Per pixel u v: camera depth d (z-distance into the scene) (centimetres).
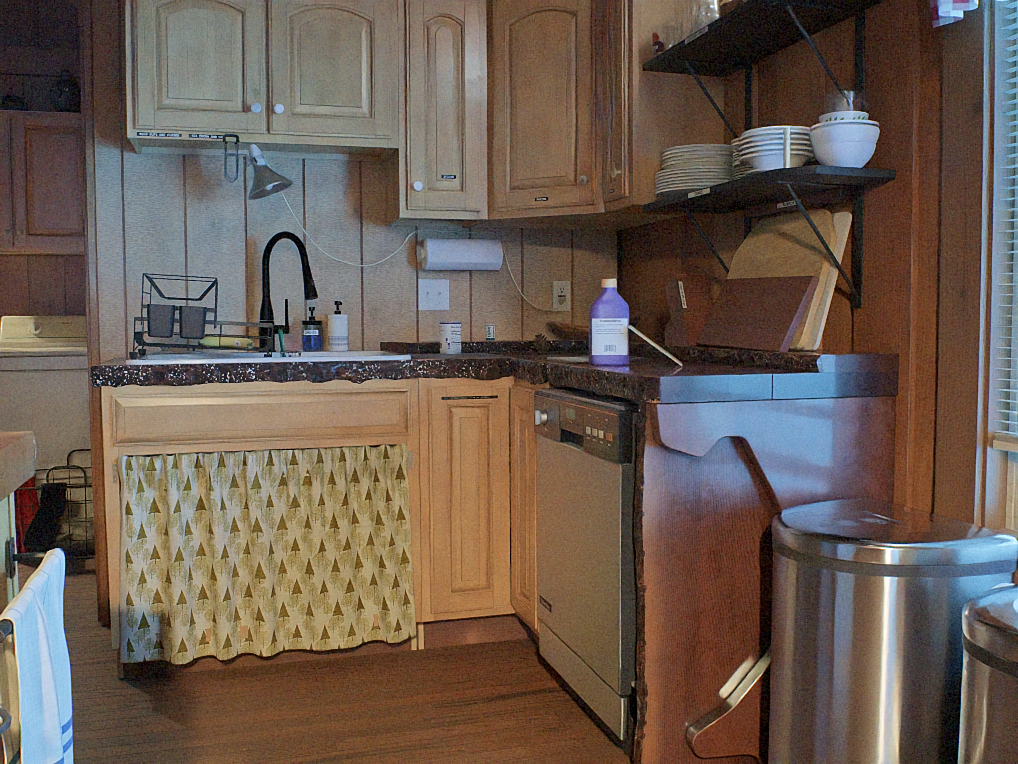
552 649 258.6
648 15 281.0
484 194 324.1
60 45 534.7
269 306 325.8
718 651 212.1
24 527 416.2
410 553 293.0
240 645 280.0
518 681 276.4
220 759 226.6
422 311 351.4
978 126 190.5
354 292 343.8
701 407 202.7
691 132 287.3
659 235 335.8
